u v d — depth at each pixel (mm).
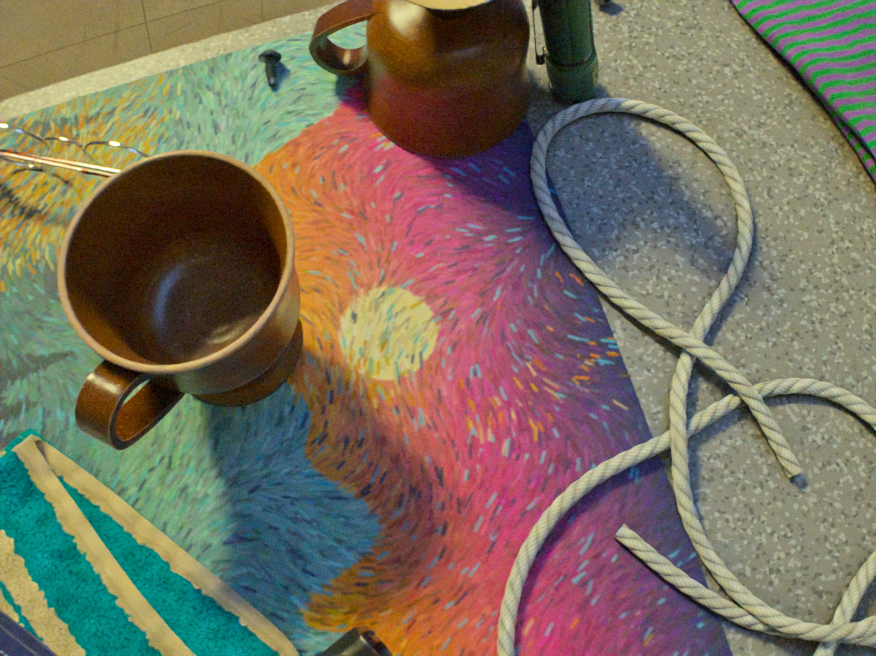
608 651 372
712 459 402
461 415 407
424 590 381
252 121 460
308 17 485
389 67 404
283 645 355
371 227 439
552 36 408
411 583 382
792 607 379
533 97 467
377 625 376
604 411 408
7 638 335
